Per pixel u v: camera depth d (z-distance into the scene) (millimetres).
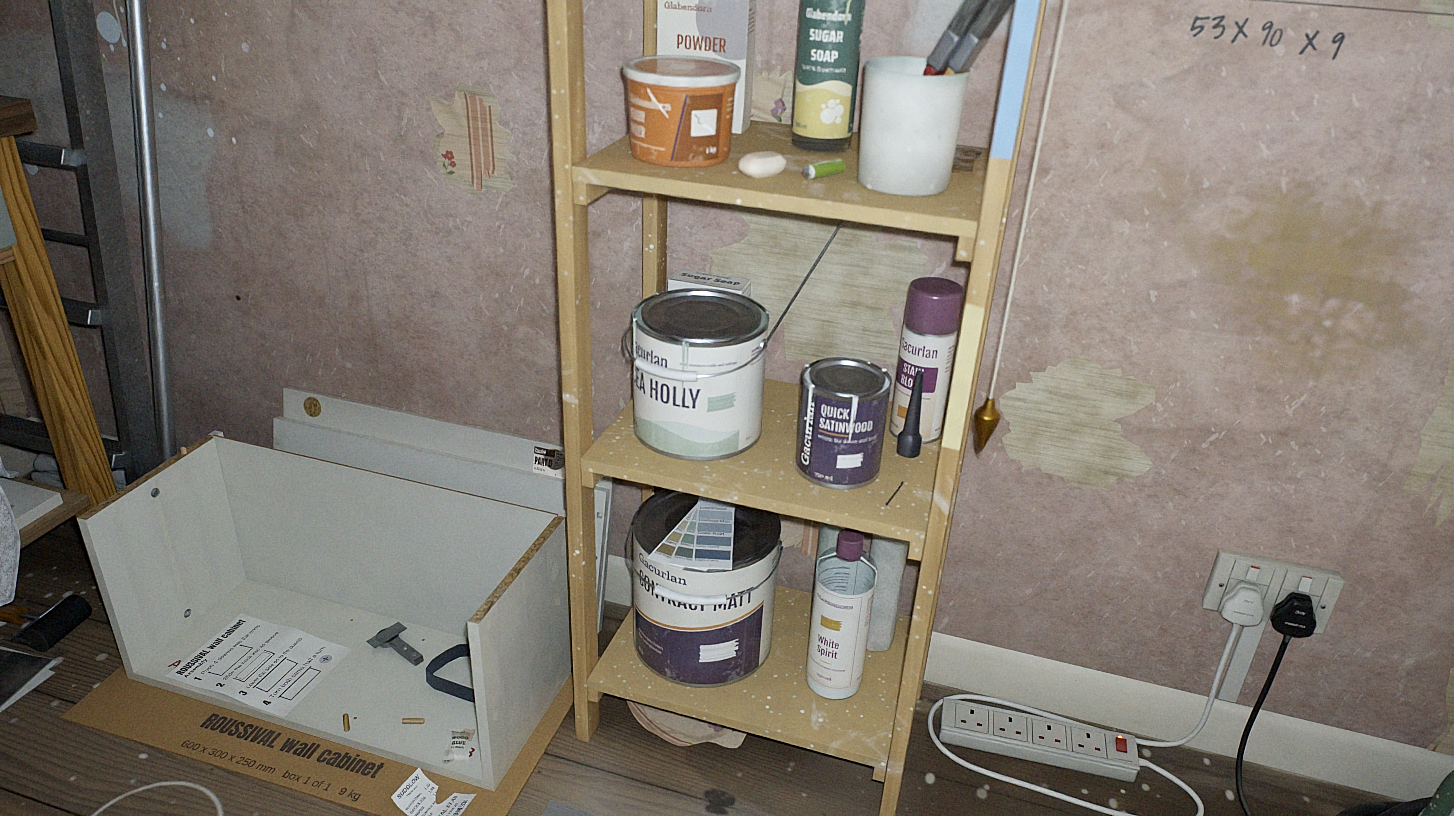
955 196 995
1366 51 1025
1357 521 1244
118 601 1419
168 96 1503
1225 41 1059
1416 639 1289
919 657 1172
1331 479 1231
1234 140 1098
